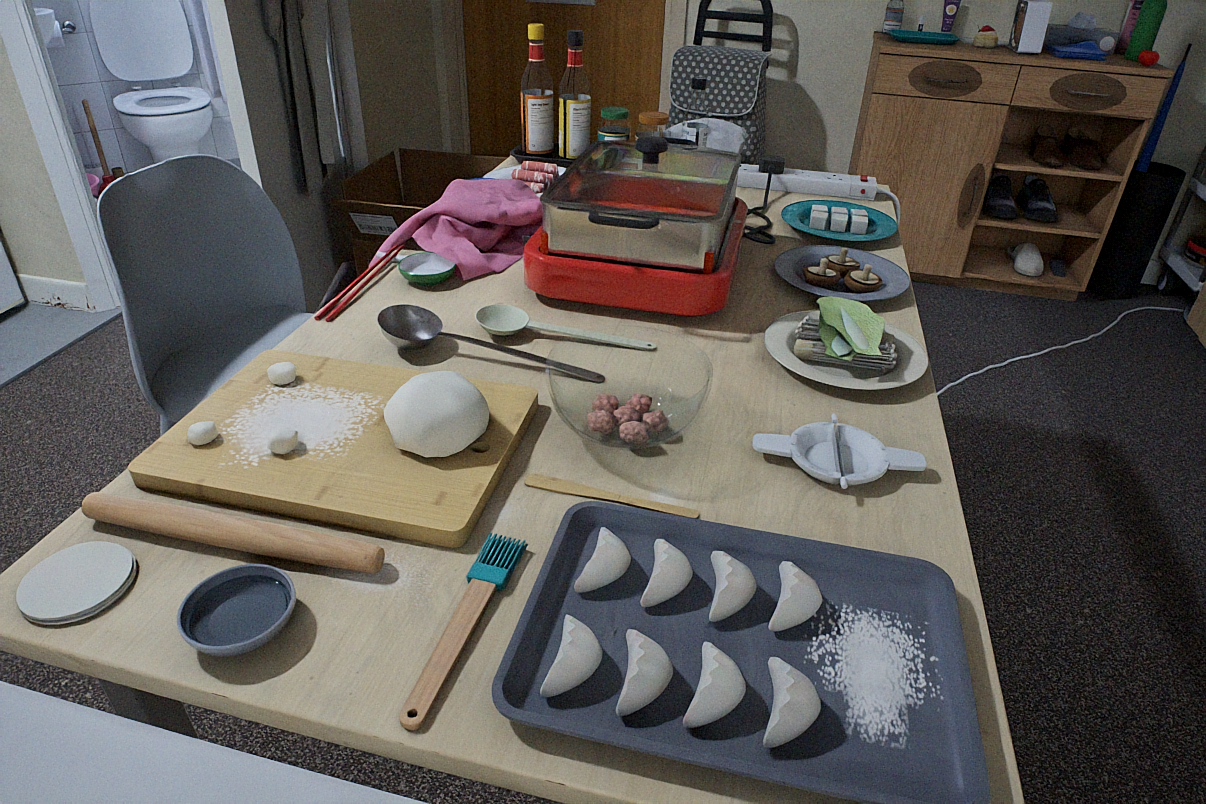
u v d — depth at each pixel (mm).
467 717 534
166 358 1492
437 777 1265
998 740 528
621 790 493
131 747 527
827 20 2848
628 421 809
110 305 2612
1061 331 2676
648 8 2973
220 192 1521
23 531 1710
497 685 534
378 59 2828
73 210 2419
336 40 2583
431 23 3185
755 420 850
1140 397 2323
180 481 707
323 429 778
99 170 3304
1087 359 2513
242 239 1589
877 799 471
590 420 803
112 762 517
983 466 2013
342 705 539
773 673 552
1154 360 2521
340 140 2776
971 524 1822
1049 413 2234
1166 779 1285
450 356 948
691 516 711
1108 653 1509
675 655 581
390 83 2941
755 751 516
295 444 748
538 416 845
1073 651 1512
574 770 504
